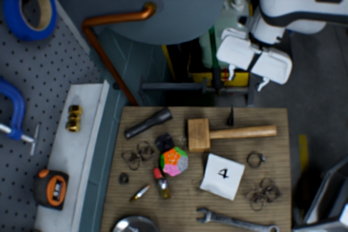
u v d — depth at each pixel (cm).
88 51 70.3
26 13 43.0
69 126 50.6
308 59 184.6
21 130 40.5
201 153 80.4
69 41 57.4
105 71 80.7
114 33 85.5
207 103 139.2
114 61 86.6
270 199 69.8
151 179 79.8
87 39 68.4
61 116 55.6
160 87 109.5
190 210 73.6
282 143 76.7
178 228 72.0
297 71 182.1
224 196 72.0
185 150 81.8
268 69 67.2
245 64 68.4
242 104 179.5
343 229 106.1
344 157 108.6
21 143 43.7
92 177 73.7
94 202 74.5
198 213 72.9
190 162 79.8
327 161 151.2
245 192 72.8
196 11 60.7
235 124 82.3
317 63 181.7
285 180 71.9
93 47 67.0
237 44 66.4
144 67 116.1
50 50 51.0
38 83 48.0
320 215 120.1
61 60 54.9
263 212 69.4
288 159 74.3
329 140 156.4
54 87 53.0
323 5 40.1
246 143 79.0
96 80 70.7
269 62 66.5
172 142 81.1
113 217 76.8
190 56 165.6
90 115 54.1
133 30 68.9
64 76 56.4
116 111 89.2
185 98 135.4
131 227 73.4
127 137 85.0
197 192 75.5
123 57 94.3
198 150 78.1
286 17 46.3
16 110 40.1
